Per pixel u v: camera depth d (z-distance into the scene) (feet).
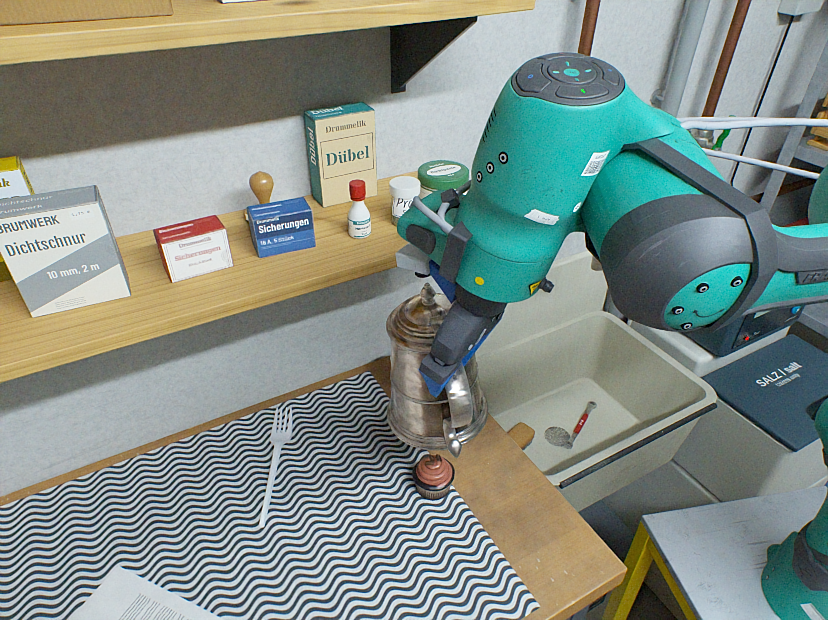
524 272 1.492
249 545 2.767
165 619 2.497
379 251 2.512
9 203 1.977
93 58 2.212
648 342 4.394
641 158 1.324
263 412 3.436
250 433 3.308
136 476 3.074
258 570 2.670
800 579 2.990
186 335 3.035
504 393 4.538
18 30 1.543
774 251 1.181
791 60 4.333
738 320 4.024
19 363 1.943
